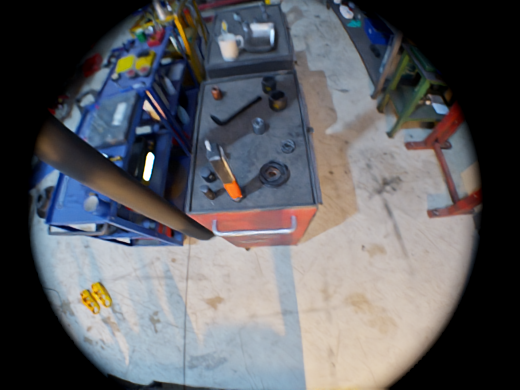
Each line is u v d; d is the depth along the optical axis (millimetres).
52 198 932
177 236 1557
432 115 1497
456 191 1407
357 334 1282
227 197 663
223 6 3105
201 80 2132
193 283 1546
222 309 1455
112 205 853
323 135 1871
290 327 1358
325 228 1570
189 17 1874
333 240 1530
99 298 1553
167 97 1612
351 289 1393
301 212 659
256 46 920
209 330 1412
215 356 1343
